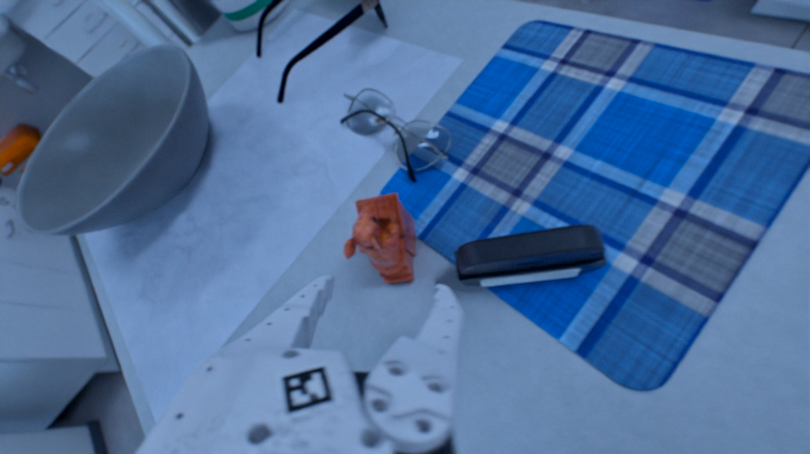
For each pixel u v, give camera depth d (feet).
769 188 0.582
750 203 0.583
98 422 4.547
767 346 0.506
